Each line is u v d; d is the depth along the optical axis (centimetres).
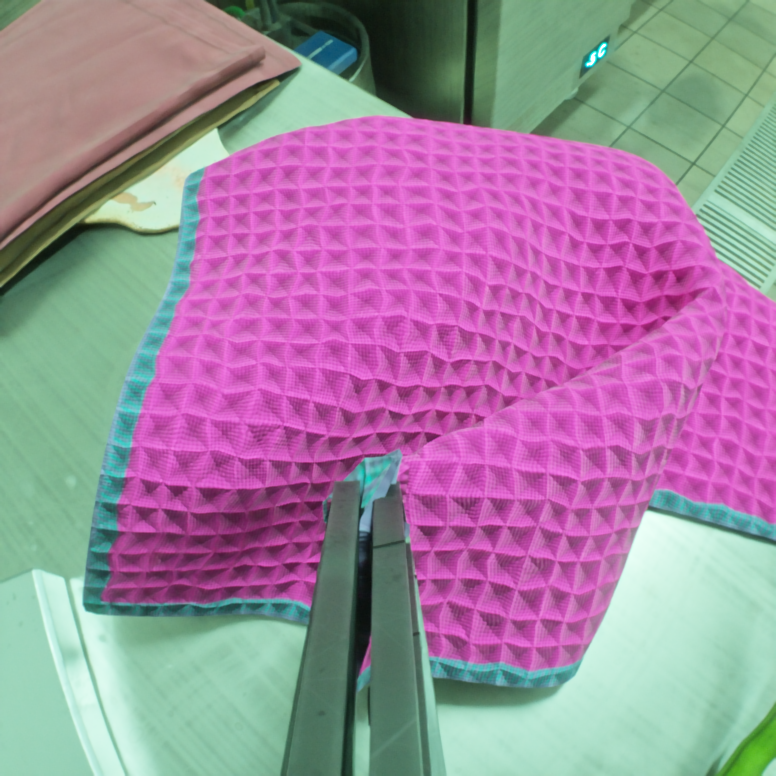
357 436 14.1
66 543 17.2
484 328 14.9
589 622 13.7
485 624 13.2
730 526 15.6
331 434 13.7
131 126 21.6
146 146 21.9
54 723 13.7
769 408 16.8
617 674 14.7
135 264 21.2
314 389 13.3
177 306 14.6
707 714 13.9
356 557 9.6
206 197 16.1
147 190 22.3
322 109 23.6
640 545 15.9
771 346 17.4
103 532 13.0
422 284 14.3
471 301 14.6
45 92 24.3
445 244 14.7
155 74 24.0
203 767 14.5
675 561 15.7
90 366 19.6
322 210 15.3
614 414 13.0
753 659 14.3
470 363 14.9
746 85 131.7
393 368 13.8
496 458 12.3
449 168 16.1
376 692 6.4
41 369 19.7
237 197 15.9
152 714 15.1
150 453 12.7
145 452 12.7
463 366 14.8
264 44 25.2
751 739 12.4
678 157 123.0
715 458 16.4
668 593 15.3
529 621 13.2
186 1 27.3
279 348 13.6
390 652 7.0
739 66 134.7
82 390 19.3
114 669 15.7
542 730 14.3
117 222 21.8
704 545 15.7
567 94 117.4
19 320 20.7
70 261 21.5
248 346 13.7
